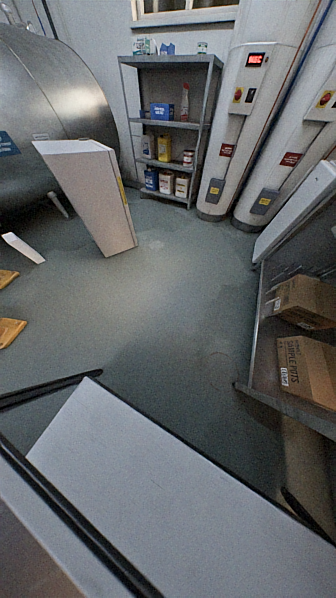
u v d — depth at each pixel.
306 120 0.968
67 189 0.818
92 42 1.422
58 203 1.629
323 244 1.001
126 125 1.872
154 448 0.501
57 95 1.167
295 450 0.662
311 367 0.568
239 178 1.469
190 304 1.126
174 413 0.721
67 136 1.298
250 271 1.392
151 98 1.565
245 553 0.390
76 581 0.149
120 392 0.763
